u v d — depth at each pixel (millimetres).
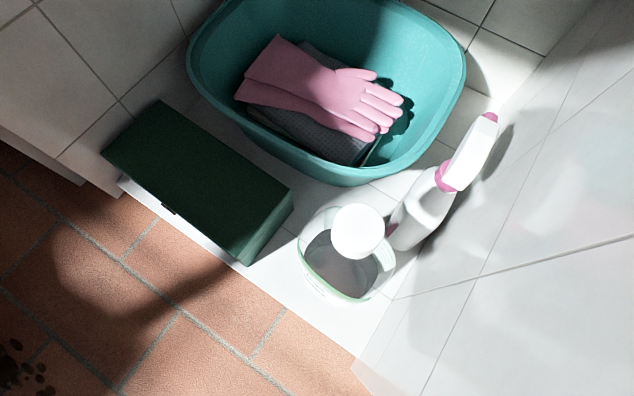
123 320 505
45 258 536
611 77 229
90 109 437
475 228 316
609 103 208
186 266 535
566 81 324
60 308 509
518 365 140
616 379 96
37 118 386
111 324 503
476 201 374
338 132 535
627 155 157
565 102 289
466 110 611
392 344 345
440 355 219
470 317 211
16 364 480
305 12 587
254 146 576
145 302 515
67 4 349
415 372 242
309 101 549
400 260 510
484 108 613
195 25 511
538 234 192
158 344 494
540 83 428
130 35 429
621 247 125
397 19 525
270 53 564
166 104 503
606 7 349
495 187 335
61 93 394
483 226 296
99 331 499
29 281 523
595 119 213
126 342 494
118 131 496
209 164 468
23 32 330
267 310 514
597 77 253
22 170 590
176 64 521
